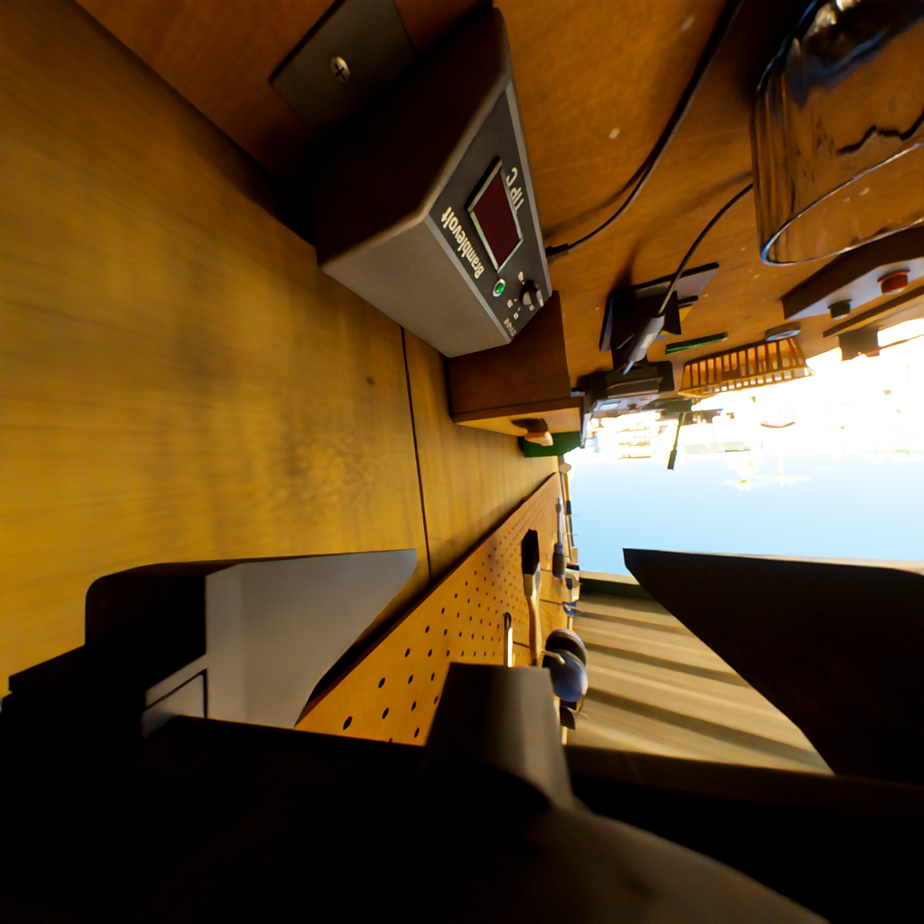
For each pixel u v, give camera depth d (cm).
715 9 9.8
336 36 9.7
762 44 10.7
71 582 7.8
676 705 92.1
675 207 17.9
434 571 25.6
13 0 7.9
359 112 11.8
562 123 12.9
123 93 9.8
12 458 7.2
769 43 10.7
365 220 11.9
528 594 32.4
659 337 38.2
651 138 13.7
